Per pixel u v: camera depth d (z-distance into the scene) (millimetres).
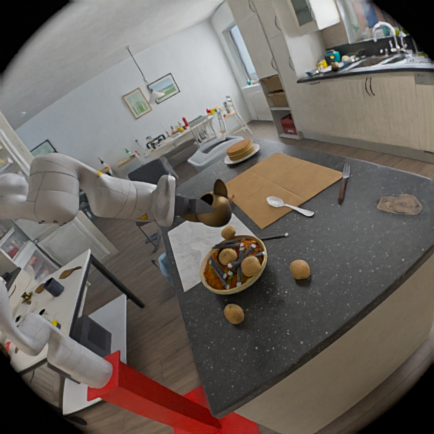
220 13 4159
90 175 329
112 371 682
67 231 2470
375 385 884
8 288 1616
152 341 1731
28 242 2296
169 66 4744
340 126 2575
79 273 1494
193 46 4739
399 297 535
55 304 1306
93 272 3111
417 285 558
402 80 1604
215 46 4886
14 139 1979
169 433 1126
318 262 580
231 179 1231
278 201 858
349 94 2188
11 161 1962
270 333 490
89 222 2627
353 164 841
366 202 662
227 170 1360
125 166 4920
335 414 837
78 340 1316
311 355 429
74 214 306
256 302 570
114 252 2874
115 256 3191
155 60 4603
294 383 506
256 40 2927
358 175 777
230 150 1387
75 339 1335
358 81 1999
